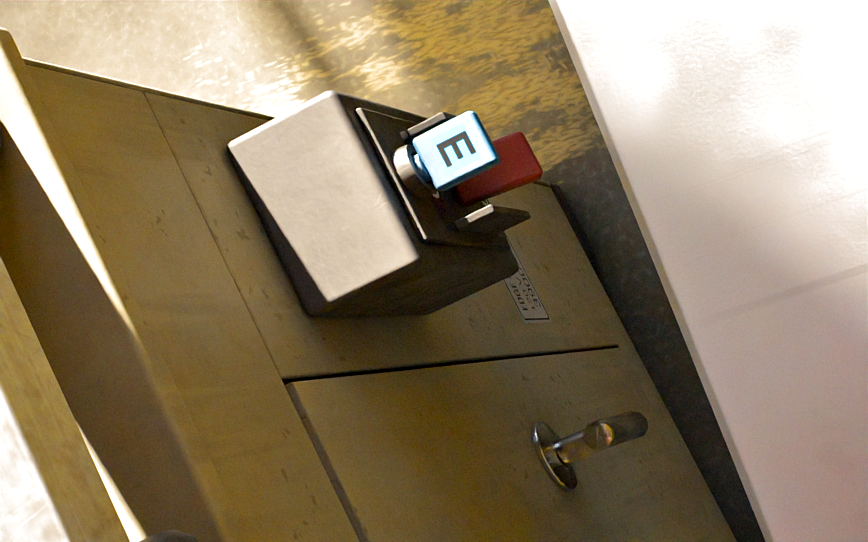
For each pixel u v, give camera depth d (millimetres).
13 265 484
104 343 473
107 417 472
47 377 258
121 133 542
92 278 474
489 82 1079
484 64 1081
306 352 582
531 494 710
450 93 1089
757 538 1015
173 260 528
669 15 234
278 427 533
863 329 224
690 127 233
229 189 596
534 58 1069
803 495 227
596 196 1054
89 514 249
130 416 469
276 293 586
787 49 228
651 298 1040
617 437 721
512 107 1074
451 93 1089
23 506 244
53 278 479
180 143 579
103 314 473
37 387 254
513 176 651
